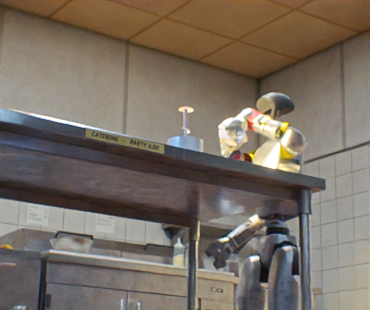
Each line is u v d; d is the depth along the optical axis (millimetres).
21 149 2496
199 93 6418
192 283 3322
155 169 2590
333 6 5539
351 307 5566
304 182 2834
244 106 6647
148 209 3224
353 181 5745
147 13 5691
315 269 5899
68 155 2430
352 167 5775
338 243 5760
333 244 5797
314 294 5564
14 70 5576
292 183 2808
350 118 5871
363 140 5734
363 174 5681
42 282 4478
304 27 5850
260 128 3010
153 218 3268
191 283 3322
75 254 4561
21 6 5636
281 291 2969
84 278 4574
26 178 2816
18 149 2496
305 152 6190
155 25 5866
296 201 2888
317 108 6165
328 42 6080
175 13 5681
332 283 5743
